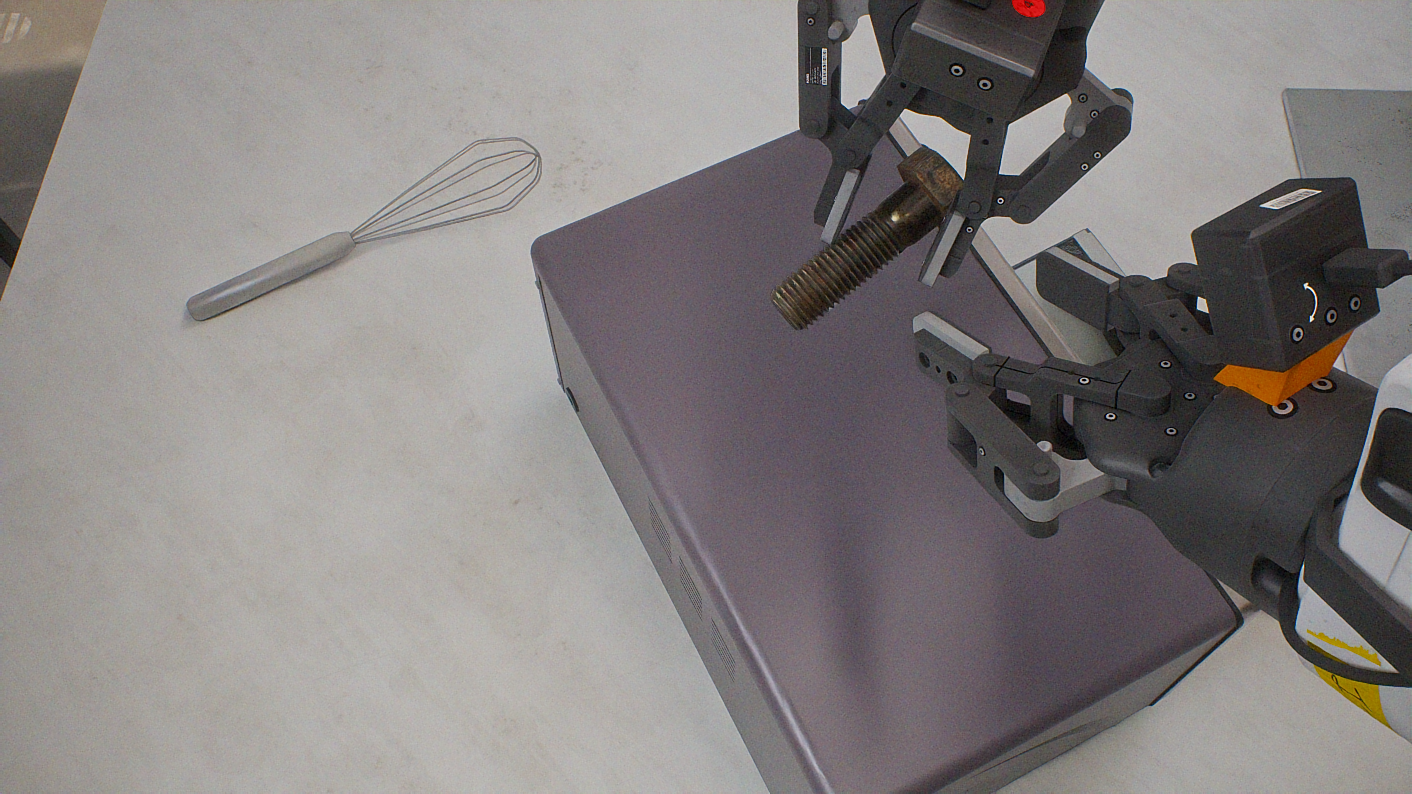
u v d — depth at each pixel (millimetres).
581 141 953
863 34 1003
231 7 1019
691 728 744
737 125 960
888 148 705
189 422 841
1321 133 944
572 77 983
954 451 427
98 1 1992
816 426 623
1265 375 347
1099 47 996
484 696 754
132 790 728
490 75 984
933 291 660
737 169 698
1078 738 684
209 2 1022
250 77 984
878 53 994
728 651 618
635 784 729
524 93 976
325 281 894
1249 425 353
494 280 894
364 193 931
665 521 632
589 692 755
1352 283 324
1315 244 329
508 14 1015
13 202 1807
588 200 927
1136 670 566
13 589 786
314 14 1015
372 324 877
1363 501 308
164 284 893
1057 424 426
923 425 623
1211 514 358
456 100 972
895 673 564
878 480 609
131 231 915
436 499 814
